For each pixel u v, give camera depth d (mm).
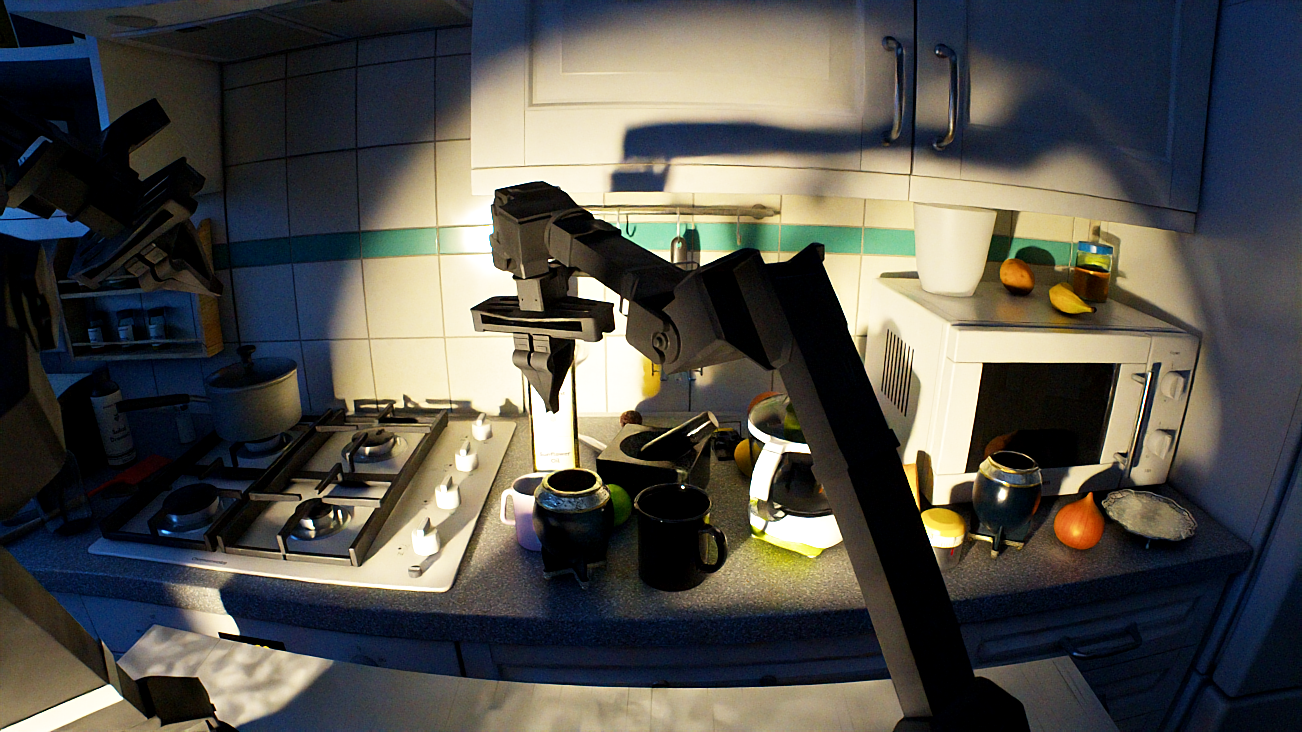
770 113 812
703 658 748
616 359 1232
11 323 141
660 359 382
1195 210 874
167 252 403
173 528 775
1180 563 752
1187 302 929
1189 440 927
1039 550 816
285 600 685
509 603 725
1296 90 676
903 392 1027
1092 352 856
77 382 887
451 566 776
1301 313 694
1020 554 811
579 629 709
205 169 1002
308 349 1189
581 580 747
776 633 726
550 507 714
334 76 1030
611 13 761
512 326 657
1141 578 751
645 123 808
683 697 552
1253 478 778
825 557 825
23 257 166
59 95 946
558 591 752
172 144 889
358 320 1178
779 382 1264
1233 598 796
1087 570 762
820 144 828
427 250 1147
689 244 1173
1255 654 749
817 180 846
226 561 728
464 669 754
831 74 801
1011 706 323
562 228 511
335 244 1130
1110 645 808
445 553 802
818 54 790
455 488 911
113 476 914
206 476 871
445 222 1133
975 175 848
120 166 374
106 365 1163
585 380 1241
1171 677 850
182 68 882
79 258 390
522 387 1240
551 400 691
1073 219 1189
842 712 530
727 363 1246
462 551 809
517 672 750
